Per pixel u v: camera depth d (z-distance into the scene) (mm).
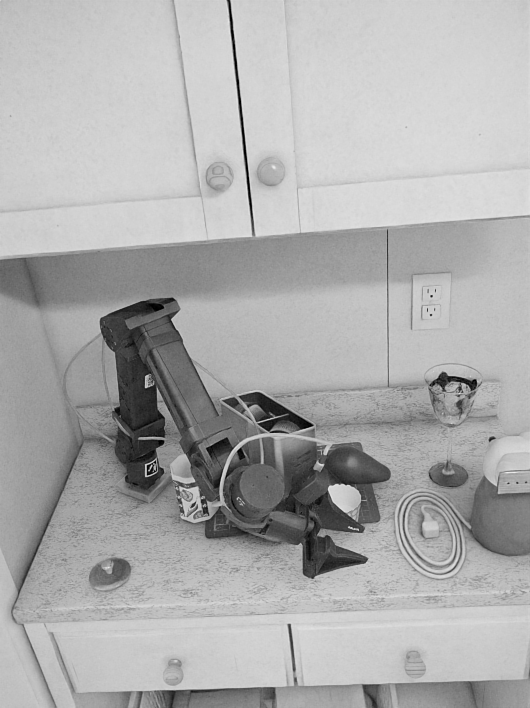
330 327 1315
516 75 785
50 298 1302
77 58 790
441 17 758
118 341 1006
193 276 1270
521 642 1086
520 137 820
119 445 1215
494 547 1071
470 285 1262
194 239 888
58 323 1328
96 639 1113
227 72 786
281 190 852
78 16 768
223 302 1295
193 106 805
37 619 1076
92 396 1412
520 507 1028
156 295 1292
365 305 1289
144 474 1254
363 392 1366
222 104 803
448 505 1180
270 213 868
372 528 1150
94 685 1174
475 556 1078
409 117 812
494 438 1169
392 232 1216
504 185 841
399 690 1741
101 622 1092
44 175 860
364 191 850
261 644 1107
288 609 1047
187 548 1150
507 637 1081
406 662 1089
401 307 1289
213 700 1643
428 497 1193
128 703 1568
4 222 885
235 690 1654
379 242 1226
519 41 768
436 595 1023
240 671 1144
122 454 1221
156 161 847
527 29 761
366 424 1402
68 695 1191
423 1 751
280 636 1096
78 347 1354
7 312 1174
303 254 1242
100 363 1371
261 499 885
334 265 1251
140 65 792
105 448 1414
